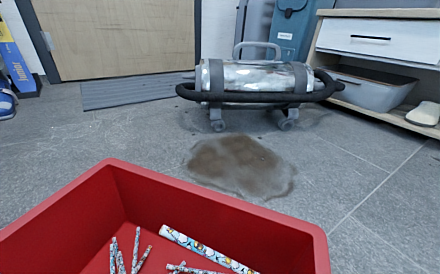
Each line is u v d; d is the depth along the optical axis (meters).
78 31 1.098
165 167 0.570
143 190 0.326
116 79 1.276
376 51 0.778
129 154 0.614
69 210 0.278
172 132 0.744
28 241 0.235
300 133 0.790
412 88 0.909
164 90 1.147
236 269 0.152
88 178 0.296
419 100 0.946
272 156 0.643
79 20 1.078
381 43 0.759
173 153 0.630
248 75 0.675
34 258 0.246
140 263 0.324
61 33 1.063
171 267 0.320
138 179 0.315
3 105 0.749
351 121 0.917
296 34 1.062
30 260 0.242
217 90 0.670
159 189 0.307
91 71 1.223
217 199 0.272
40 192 0.469
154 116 0.854
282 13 1.096
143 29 1.271
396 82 0.974
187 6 1.352
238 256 0.318
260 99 0.667
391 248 0.394
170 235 0.139
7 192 0.464
